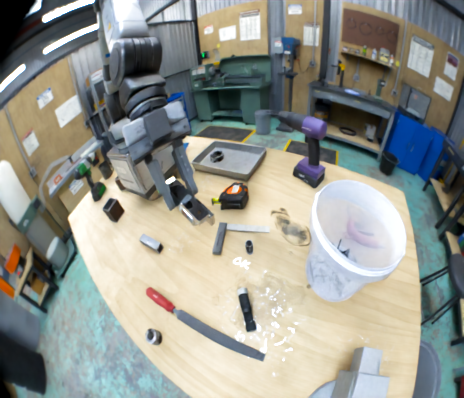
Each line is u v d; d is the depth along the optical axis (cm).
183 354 30.1
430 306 102.3
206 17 216.9
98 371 67.2
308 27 191.9
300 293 39.8
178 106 19.5
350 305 36.9
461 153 119.5
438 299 103.9
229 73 301.6
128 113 16.2
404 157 221.2
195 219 21.8
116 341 90.6
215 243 47.6
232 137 290.7
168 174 61.6
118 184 64.2
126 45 10.5
